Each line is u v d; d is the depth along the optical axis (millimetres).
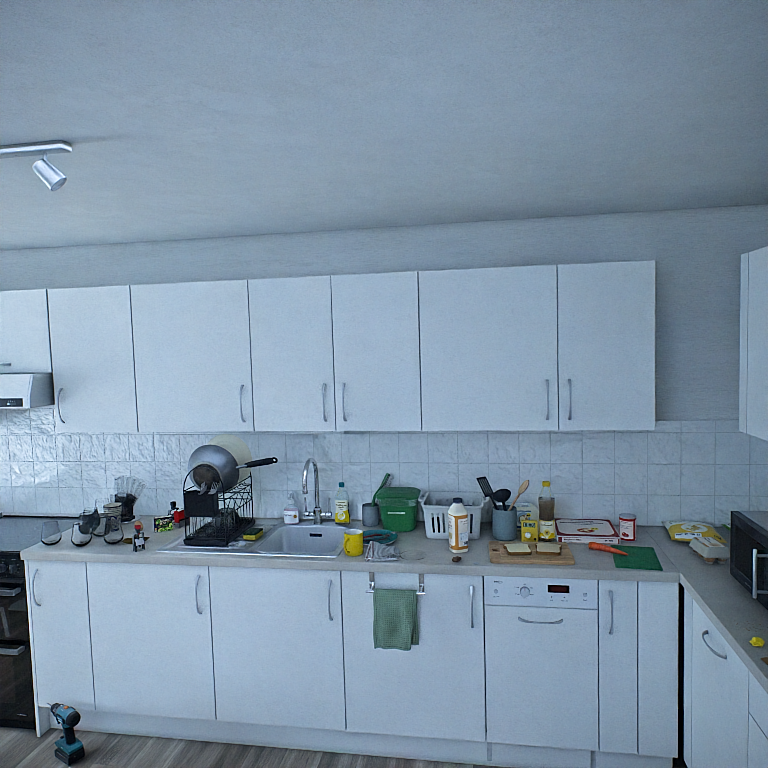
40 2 994
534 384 2643
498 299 2641
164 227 2868
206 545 2811
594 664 2425
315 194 2319
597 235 2858
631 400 2581
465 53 1213
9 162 1823
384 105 1467
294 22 1078
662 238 2812
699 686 2189
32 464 3435
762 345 2266
